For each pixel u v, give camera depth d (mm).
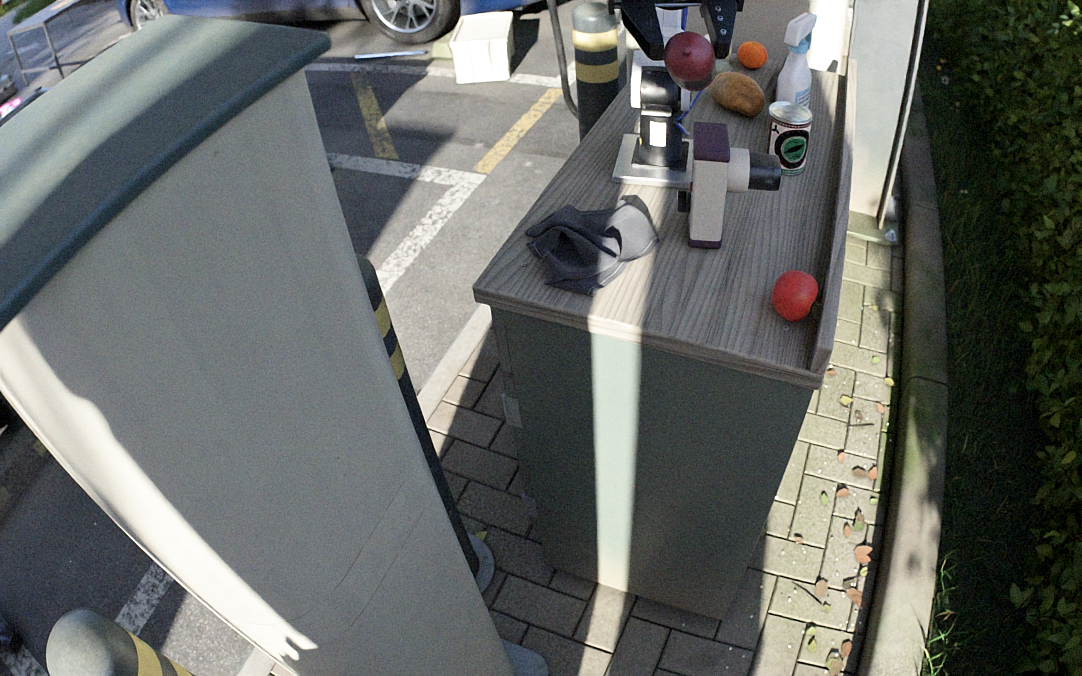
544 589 1450
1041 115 1633
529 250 945
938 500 1391
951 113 2678
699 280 879
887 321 1959
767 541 1486
